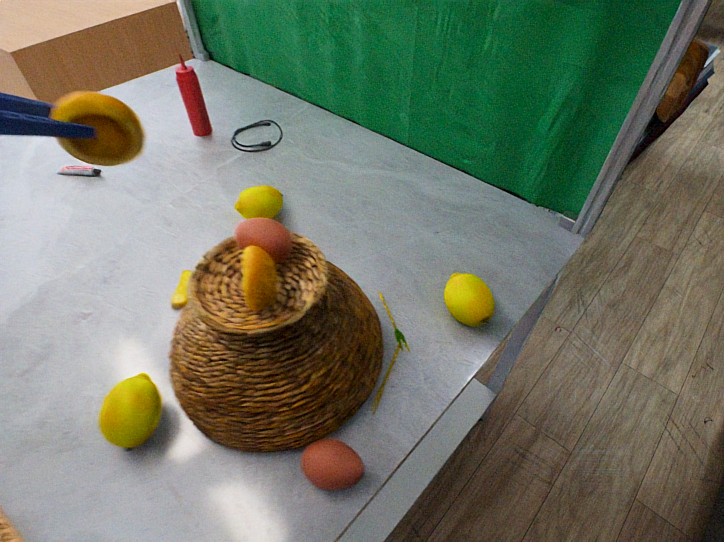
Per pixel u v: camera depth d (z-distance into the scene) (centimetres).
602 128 71.9
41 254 81.8
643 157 262.7
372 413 58.6
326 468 48.4
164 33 190.8
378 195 92.4
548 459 139.7
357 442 55.9
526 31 71.2
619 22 61.6
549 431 146.1
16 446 56.1
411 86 94.8
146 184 97.1
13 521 49.9
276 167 100.6
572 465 138.2
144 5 184.4
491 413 151.1
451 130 94.1
